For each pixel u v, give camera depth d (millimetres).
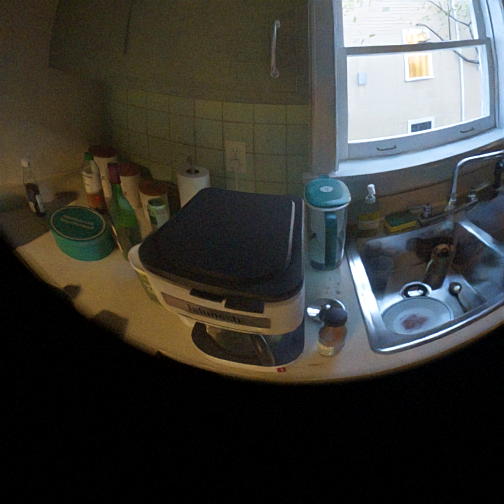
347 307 174
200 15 468
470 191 487
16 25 312
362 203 574
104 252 176
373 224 473
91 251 146
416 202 559
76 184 382
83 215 236
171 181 603
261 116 691
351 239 443
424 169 605
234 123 683
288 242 176
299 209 268
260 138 668
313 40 750
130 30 459
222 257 134
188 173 495
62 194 295
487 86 795
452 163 601
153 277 83
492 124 729
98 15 483
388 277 304
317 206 374
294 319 78
